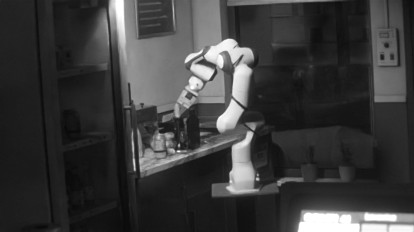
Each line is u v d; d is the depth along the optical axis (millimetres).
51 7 4478
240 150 5493
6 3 4536
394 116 6307
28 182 4587
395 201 1752
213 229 5898
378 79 6328
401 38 6234
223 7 6805
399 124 6298
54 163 4509
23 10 4497
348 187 4019
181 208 5588
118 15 4939
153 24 6424
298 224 1820
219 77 6814
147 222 5287
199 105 6903
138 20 6261
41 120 4518
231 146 6099
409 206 1739
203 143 6018
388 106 6317
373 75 6446
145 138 6147
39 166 4548
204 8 6809
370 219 1766
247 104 5440
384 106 6329
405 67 6245
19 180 4609
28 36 4499
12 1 4520
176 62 6674
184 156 5592
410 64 6231
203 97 6870
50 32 4472
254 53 5468
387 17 6245
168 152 5621
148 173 5264
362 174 6547
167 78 6575
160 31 6496
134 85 6240
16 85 4558
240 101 5429
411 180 6305
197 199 5741
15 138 4593
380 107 6341
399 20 6227
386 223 1751
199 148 5840
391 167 6350
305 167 6563
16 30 4526
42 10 4451
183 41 6753
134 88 6239
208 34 6816
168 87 6584
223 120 5459
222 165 6000
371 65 6445
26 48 4511
